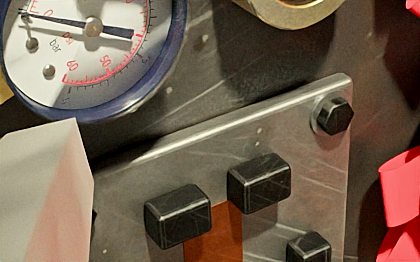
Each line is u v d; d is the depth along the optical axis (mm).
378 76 325
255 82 294
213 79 283
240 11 276
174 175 283
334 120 302
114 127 271
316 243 325
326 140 314
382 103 333
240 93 292
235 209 305
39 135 69
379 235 372
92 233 276
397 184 330
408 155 350
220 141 287
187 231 280
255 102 298
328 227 338
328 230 339
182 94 279
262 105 294
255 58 289
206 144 284
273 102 296
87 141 268
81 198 64
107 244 281
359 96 324
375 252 376
